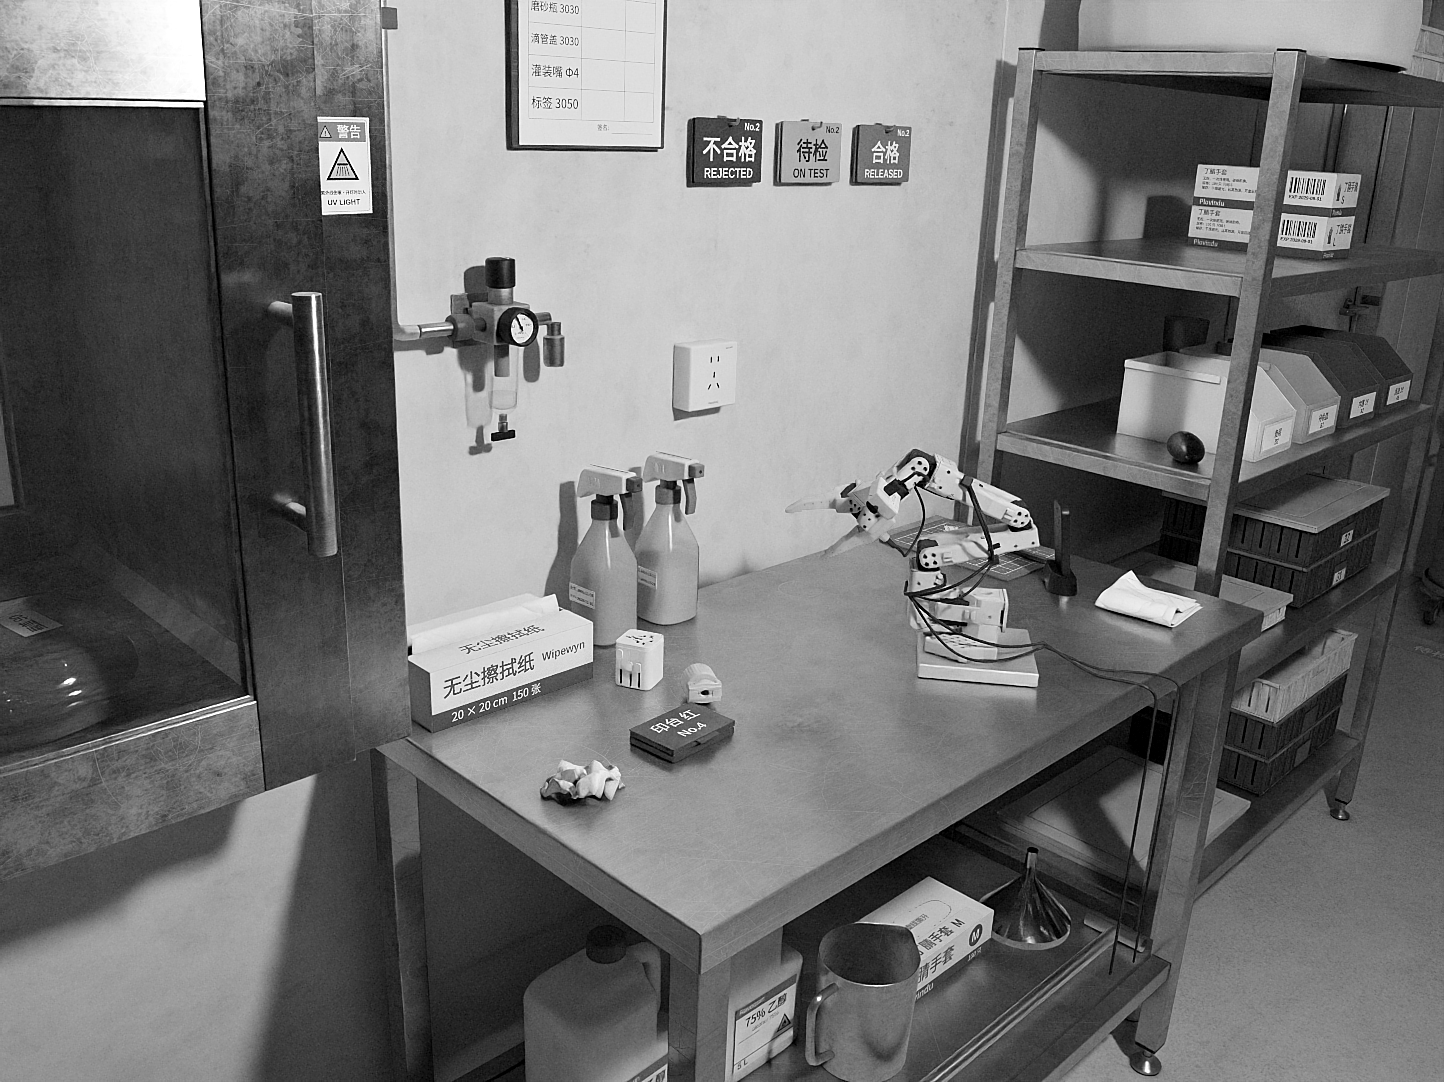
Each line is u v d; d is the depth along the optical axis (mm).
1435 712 3320
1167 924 1905
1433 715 3301
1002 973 1881
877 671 1512
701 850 1126
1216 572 1852
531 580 1572
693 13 1526
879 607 1713
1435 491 4313
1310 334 2570
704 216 1624
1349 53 1703
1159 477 1886
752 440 1798
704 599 1716
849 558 1901
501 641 1378
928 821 1223
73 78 806
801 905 1101
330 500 954
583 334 1532
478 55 1334
